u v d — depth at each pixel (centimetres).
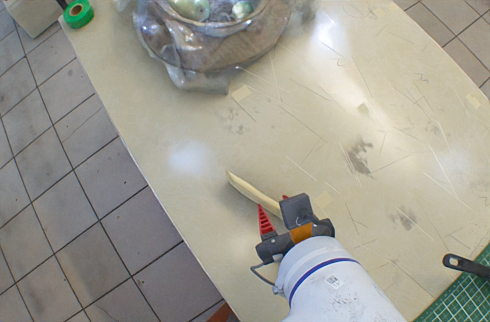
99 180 152.0
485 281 55.1
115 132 158.9
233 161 65.8
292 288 36.4
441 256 57.8
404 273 57.4
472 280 55.5
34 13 167.8
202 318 131.5
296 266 37.8
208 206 63.4
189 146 67.2
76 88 168.2
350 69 70.6
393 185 62.6
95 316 132.8
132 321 131.9
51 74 172.5
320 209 62.1
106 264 139.9
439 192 61.5
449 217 59.9
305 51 72.4
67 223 146.4
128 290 136.2
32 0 160.4
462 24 169.0
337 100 68.5
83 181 152.2
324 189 63.2
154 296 135.1
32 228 146.3
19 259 141.7
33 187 152.7
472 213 59.7
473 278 55.6
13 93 171.0
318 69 70.9
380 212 61.2
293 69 71.2
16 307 134.3
